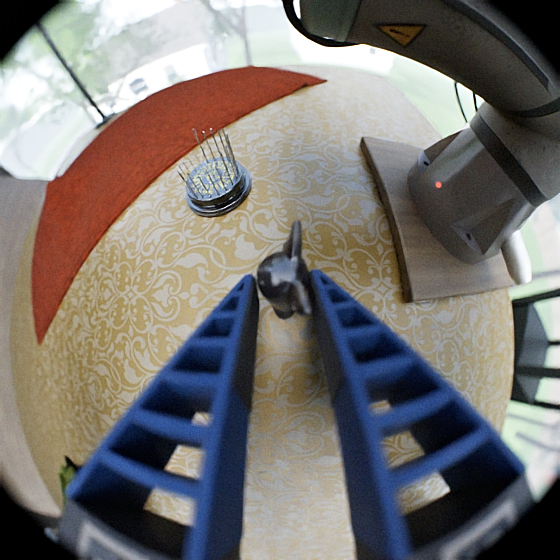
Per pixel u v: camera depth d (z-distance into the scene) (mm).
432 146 110
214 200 139
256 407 113
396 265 133
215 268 141
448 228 106
